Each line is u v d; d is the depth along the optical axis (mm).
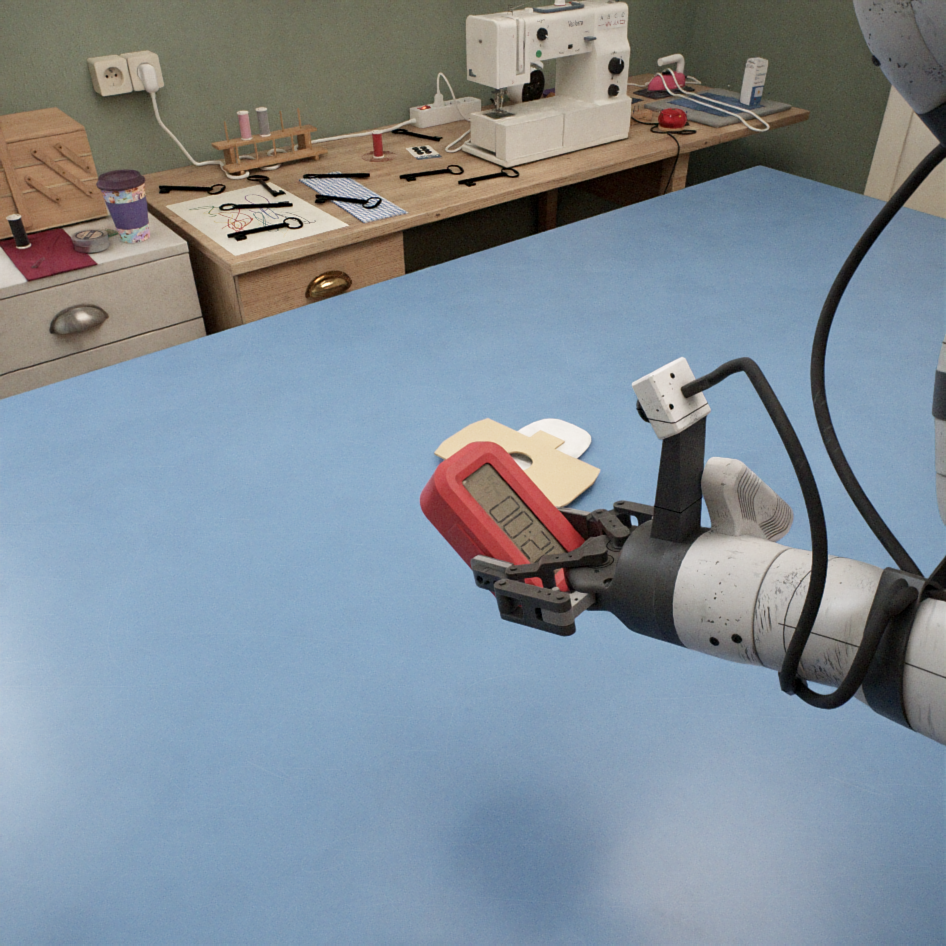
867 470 1070
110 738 765
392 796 715
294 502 1033
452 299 1480
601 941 620
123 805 712
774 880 654
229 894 651
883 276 1533
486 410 1193
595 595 546
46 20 1713
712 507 512
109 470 1091
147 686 812
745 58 2646
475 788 720
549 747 752
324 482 1065
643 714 779
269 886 655
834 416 1170
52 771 739
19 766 743
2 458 1115
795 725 767
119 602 901
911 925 626
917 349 1317
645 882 654
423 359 1311
